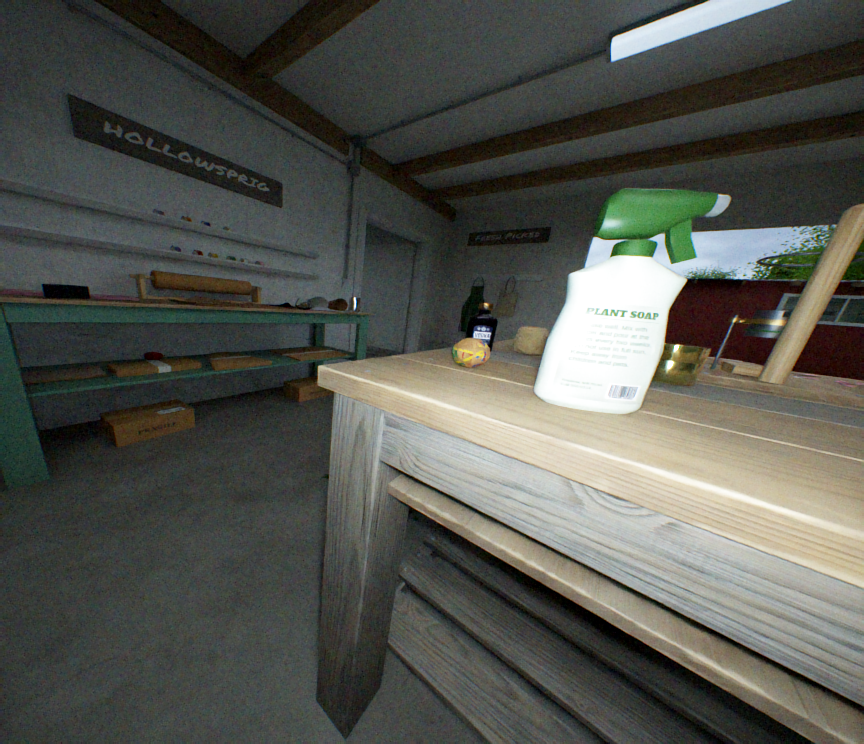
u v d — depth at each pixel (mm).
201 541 849
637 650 549
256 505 1011
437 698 554
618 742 426
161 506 968
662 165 2024
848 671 144
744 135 1767
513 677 597
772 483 168
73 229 1277
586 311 256
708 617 173
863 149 1824
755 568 158
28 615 628
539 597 635
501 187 2641
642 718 454
